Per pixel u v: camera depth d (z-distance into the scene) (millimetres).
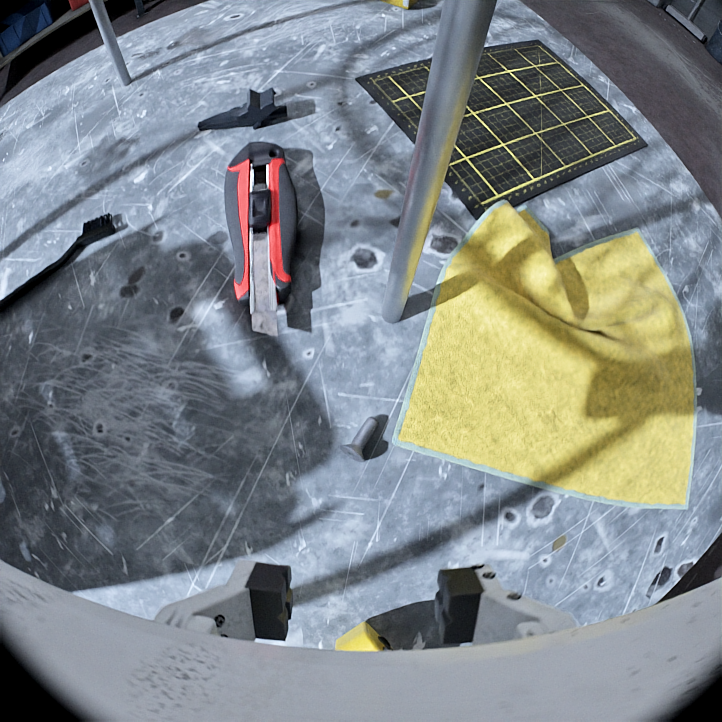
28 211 353
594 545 284
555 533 287
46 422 285
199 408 303
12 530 246
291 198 345
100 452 283
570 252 368
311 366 320
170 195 365
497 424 312
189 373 311
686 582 961
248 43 453
